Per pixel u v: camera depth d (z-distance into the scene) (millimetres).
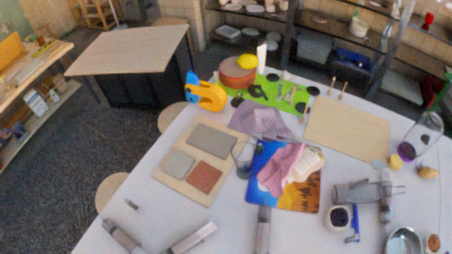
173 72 1637
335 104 949
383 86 1812
